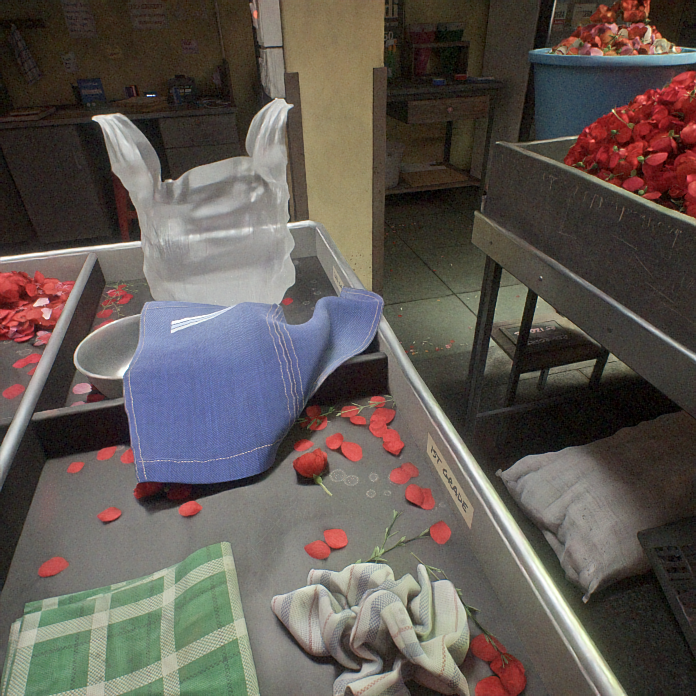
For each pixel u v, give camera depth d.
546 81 1.027
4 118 2.410
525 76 2.950
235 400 0.456
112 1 2.712
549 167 0.766
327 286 0.738
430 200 3.585
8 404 0.526
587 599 1.064
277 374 0.456
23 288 0.658
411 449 0.455
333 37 1.018
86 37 2.768
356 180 1.200
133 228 3.268
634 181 0.668
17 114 2.447
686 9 3.094
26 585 0.354
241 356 0.478
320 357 0.475
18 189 2.600
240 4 2.869
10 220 2.761
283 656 0.310
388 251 2.826
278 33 0.984
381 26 1.031
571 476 1.204
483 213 0.990
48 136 2.503
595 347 1.398
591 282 0.718
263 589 0.347
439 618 0.319
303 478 0.430
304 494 0.415
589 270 0.718
